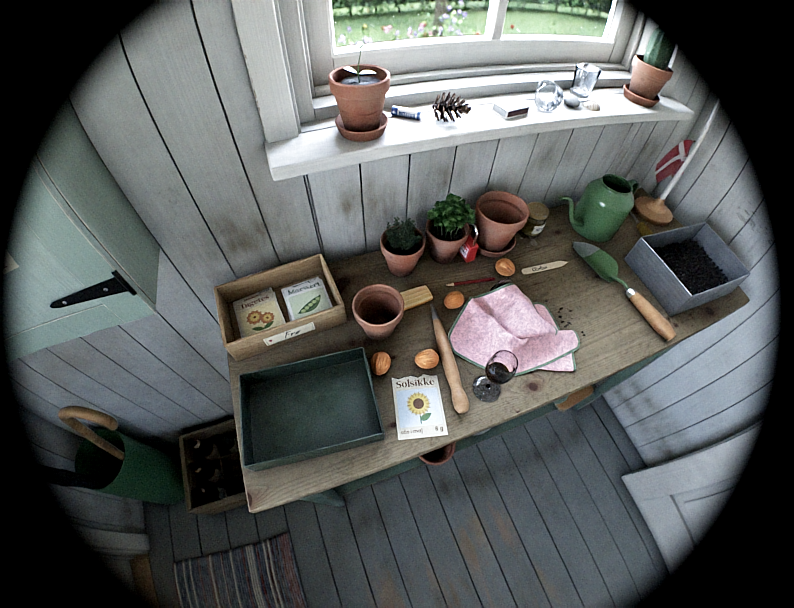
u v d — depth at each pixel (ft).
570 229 2.642
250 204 1.882
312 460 1.677
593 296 2.269
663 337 2.053
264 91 1.405
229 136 1.540
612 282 2.342
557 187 2.684
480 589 3.507
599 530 3.812
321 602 3.425
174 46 1.154
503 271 2.298
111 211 1.401
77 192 1.150
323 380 1.908
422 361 1.886
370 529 3.878
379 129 1.563
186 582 3.421
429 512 3.989
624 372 3.607
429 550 3.751
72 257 1.197
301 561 3.663
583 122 1.846
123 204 1.531
